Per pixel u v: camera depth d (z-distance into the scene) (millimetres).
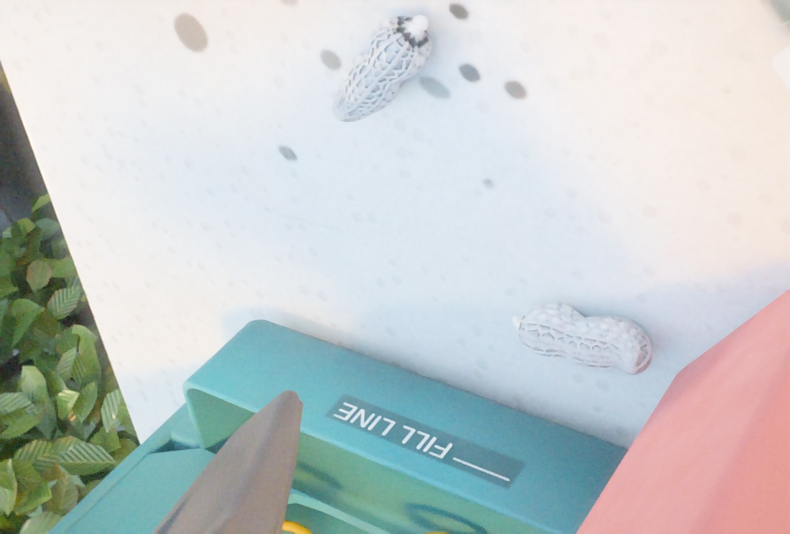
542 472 345
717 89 271
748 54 261
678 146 286
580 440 354
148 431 555
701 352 323
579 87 293
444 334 383
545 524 329
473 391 392
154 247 453
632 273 320
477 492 341
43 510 1753
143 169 425
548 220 326
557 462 348
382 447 361
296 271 409
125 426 1211
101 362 1593
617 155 299
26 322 1344
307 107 355
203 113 385
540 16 286
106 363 1583
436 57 313
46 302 1613
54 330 1385
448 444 359
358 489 453
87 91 416
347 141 353
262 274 422
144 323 494
